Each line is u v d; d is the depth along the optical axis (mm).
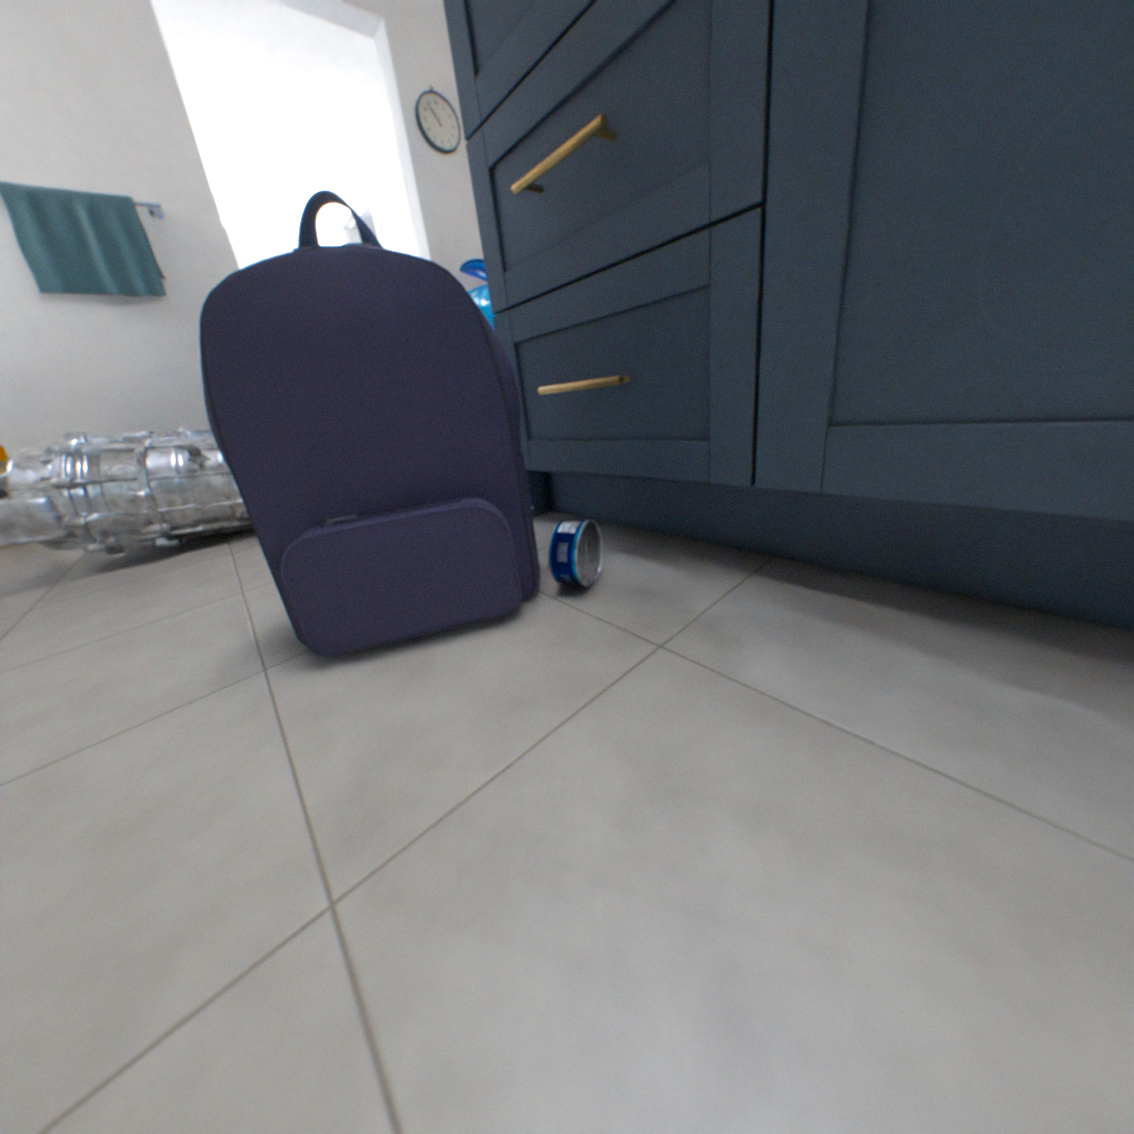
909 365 337
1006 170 272
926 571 420
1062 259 266
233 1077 168
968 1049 150
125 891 245
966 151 282
